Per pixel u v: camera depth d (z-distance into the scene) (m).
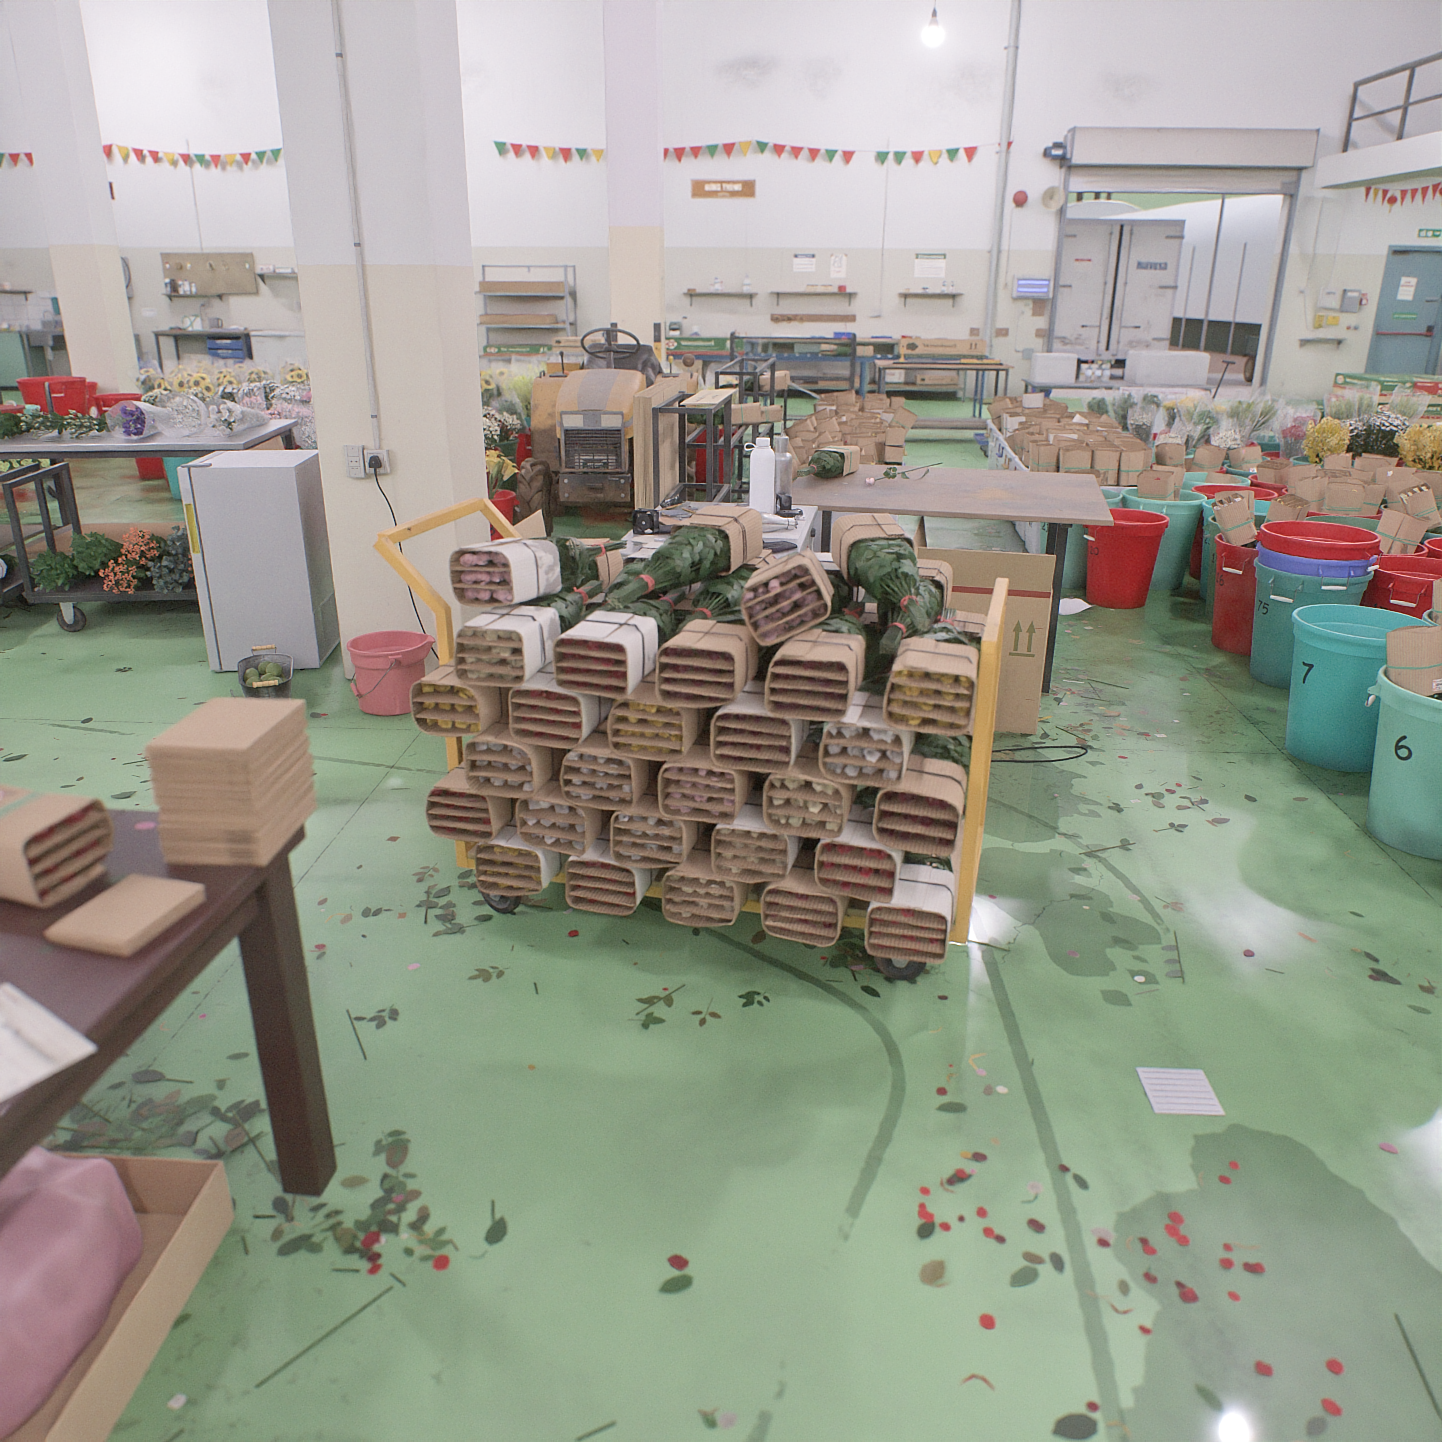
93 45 15.318
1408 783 3.226
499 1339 1.758
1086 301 18.235
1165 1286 1.858
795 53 14.891
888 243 15.674
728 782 2.371
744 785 2.423
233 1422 1.622
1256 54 14.579
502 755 2.518
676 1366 1.717
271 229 16.064
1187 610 5.731
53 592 5.135
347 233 4.021
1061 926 2.907
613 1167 2.106
